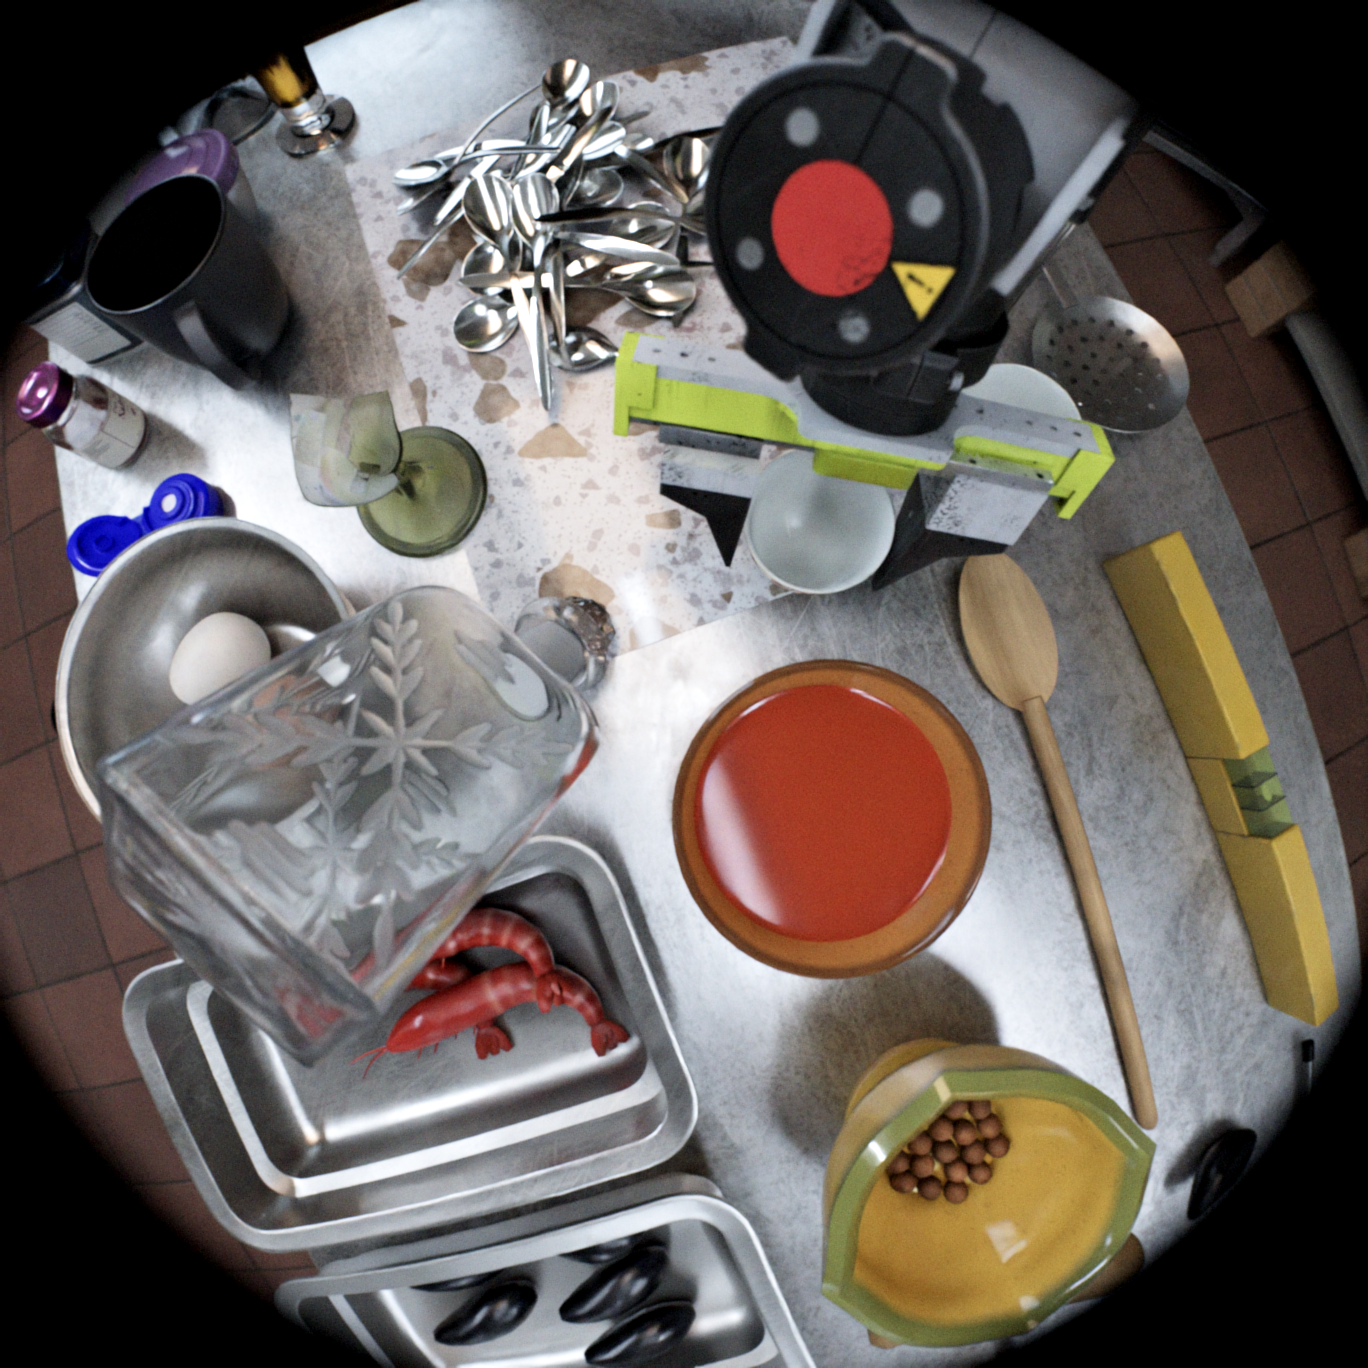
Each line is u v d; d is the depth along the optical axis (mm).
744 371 229
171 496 349
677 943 350
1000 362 375
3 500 1278
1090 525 367
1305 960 304
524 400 371
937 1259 286
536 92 391
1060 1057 344
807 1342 331
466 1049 345
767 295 141
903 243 117
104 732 313
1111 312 370
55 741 1236
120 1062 1185
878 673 305
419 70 393
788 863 320
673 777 357
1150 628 346
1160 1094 342
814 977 294
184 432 373
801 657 362
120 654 323
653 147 367
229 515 369
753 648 362
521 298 347
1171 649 336
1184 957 348
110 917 1208
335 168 387
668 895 352
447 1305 332
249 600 351
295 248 382
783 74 106
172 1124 280
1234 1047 343
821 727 325
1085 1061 344
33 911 1208
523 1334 331
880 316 130
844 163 113
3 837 1220
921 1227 299
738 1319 327
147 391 375
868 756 324
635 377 229
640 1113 304
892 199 113
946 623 363
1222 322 1306
